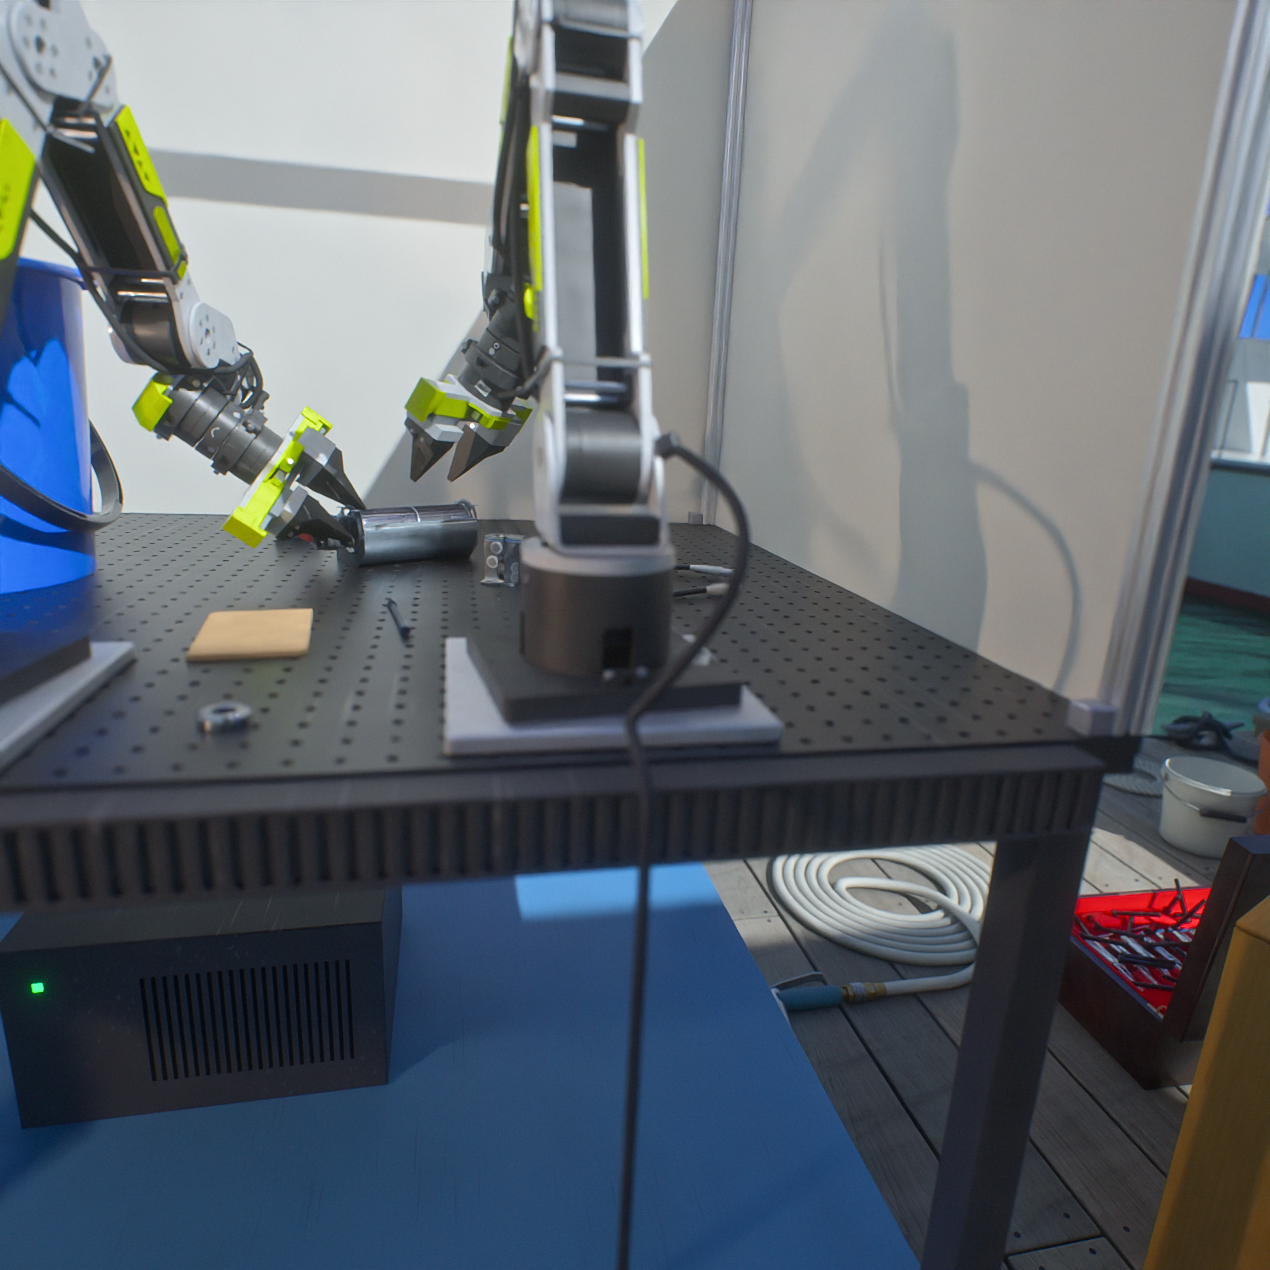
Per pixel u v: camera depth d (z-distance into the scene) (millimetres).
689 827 429
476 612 726
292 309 1137
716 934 1194
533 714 452
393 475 1221
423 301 1168
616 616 479
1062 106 569
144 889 376
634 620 484
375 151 1108
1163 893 1563
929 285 729
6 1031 801
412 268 1154
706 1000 1060
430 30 1085
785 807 438
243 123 1069
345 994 867
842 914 1632
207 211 1086
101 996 812
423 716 485
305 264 1126
